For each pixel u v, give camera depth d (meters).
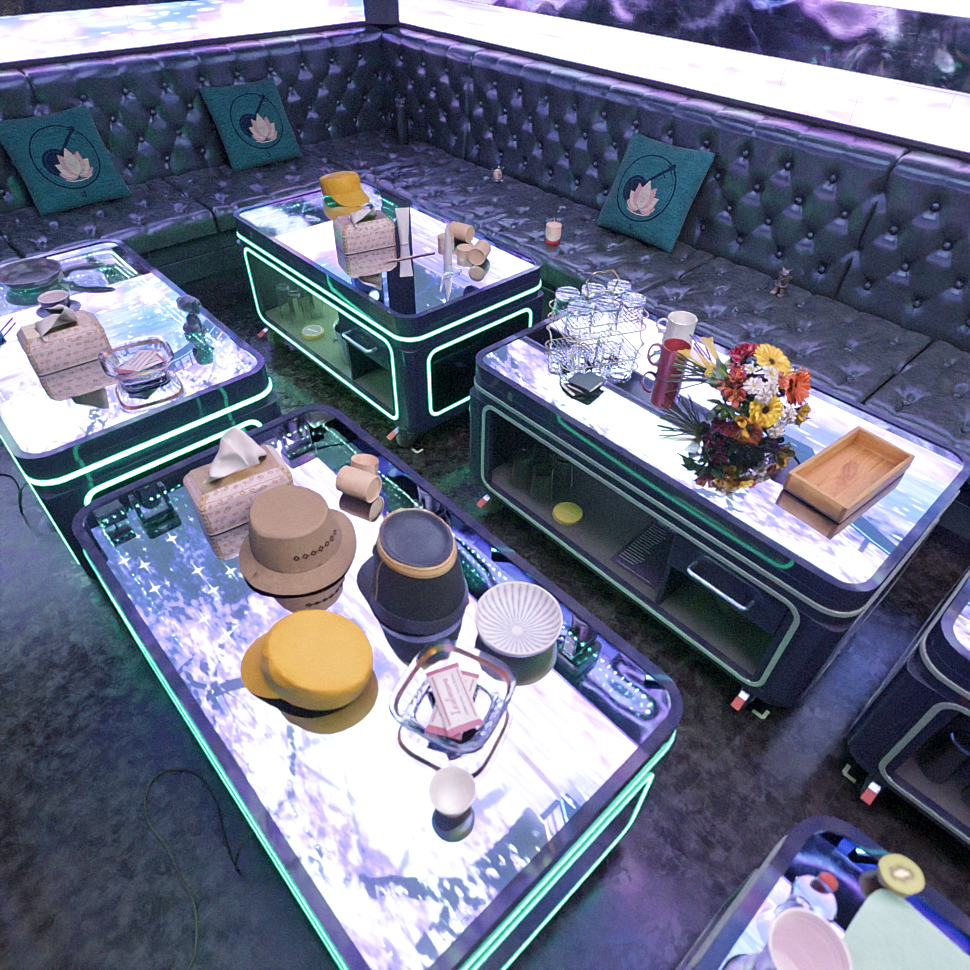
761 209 2.804
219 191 3.428
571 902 1.468
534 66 3.385
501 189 3.566
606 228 3.172
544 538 2.267
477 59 3.599
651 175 2.941
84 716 1.764
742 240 2.928
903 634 2.007
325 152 3.935
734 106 2.863
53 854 1.518
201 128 3.627
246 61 3.630
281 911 1.444
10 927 1.413
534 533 2.283
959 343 2.467
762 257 2.876
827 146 2.538
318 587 1.332
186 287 3.439
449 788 1.041
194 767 1.670
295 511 1.325
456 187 3.538
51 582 2.088
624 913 1.454
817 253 2.706
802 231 2.720
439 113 3.961
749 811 1.618
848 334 2.483
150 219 3.149
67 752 1.692
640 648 1.953
